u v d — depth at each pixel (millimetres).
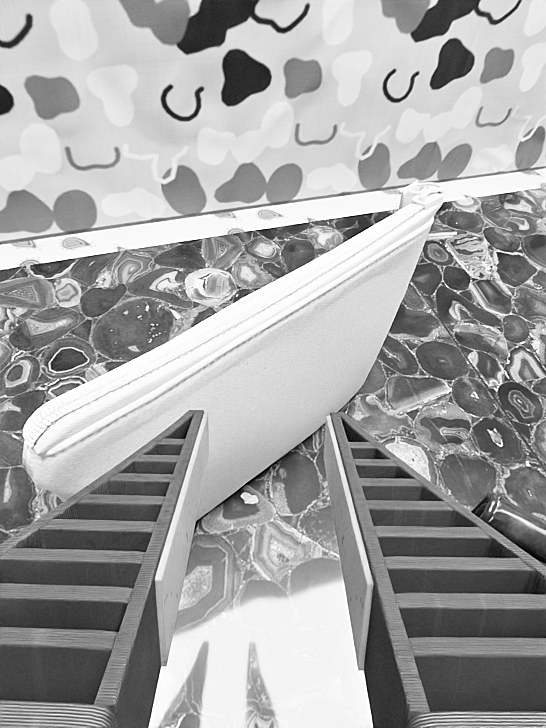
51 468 162
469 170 525
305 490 310
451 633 75
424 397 359
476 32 409
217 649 255
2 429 317
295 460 321
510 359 386
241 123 404
